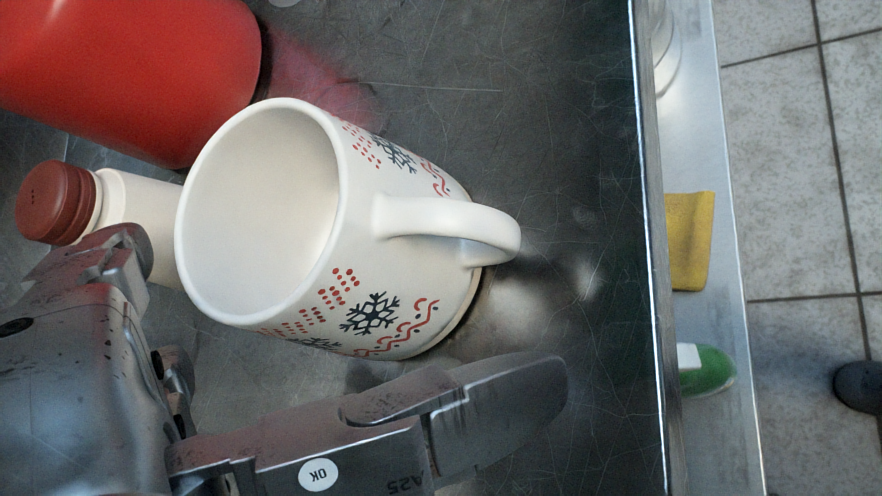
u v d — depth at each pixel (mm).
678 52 862
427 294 251
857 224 904
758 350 931
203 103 361
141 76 329
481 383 148
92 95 322
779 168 971
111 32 308
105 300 155
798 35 1000
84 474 113
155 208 305
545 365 158
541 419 161
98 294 157
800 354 904
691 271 791
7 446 116
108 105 331
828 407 874
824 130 952
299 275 311
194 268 245
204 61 351
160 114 350
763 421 909
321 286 210
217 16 359
